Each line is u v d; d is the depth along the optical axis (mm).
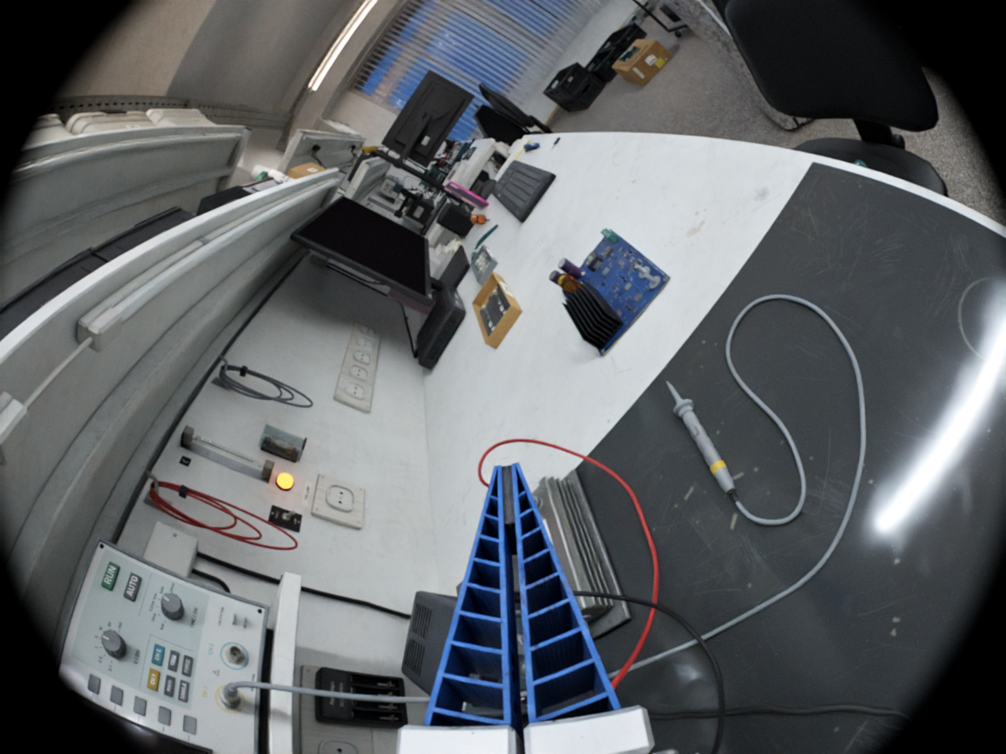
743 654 191
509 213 994
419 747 60
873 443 177
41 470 167
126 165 510
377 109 4015
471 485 599
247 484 490
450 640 89
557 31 3778
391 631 449
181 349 432
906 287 176
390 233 1181
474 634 102
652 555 283
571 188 725
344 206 1142
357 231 1012
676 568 270
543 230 756
